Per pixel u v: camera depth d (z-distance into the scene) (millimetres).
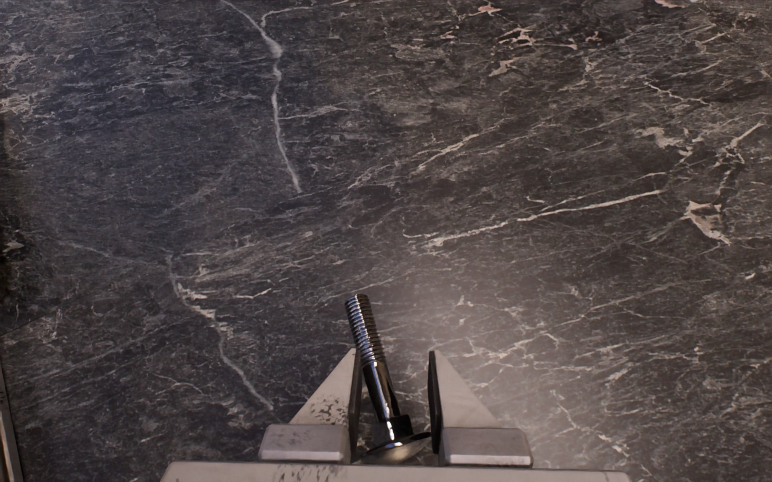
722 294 254
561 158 289
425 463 230
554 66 315
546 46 321
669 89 305
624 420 233
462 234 273
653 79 308
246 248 275
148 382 249
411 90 312
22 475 235
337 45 329
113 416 244
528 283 261
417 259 269
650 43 319
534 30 327
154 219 285
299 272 269
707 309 252
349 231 277
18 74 331
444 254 269
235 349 254
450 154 293
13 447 237
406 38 329
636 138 292
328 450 121
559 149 291
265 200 287
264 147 301
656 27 324
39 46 340
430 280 264
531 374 243
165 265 274
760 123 293
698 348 245
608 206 276
